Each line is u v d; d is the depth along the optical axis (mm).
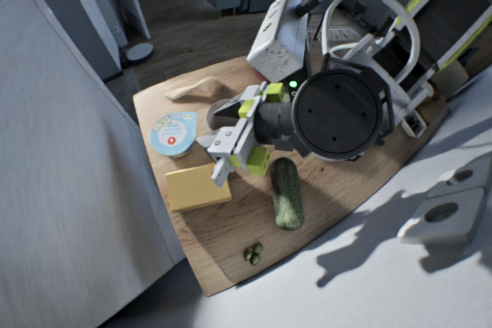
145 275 306
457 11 67
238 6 1898
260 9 2036
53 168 187
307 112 110
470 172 119
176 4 2189
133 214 392
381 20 2024
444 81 557
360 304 104
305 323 119
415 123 395
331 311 116
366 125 92
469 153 160
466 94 547
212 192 299
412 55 94
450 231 85
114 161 405
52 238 143
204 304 256
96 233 230
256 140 225
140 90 1547
